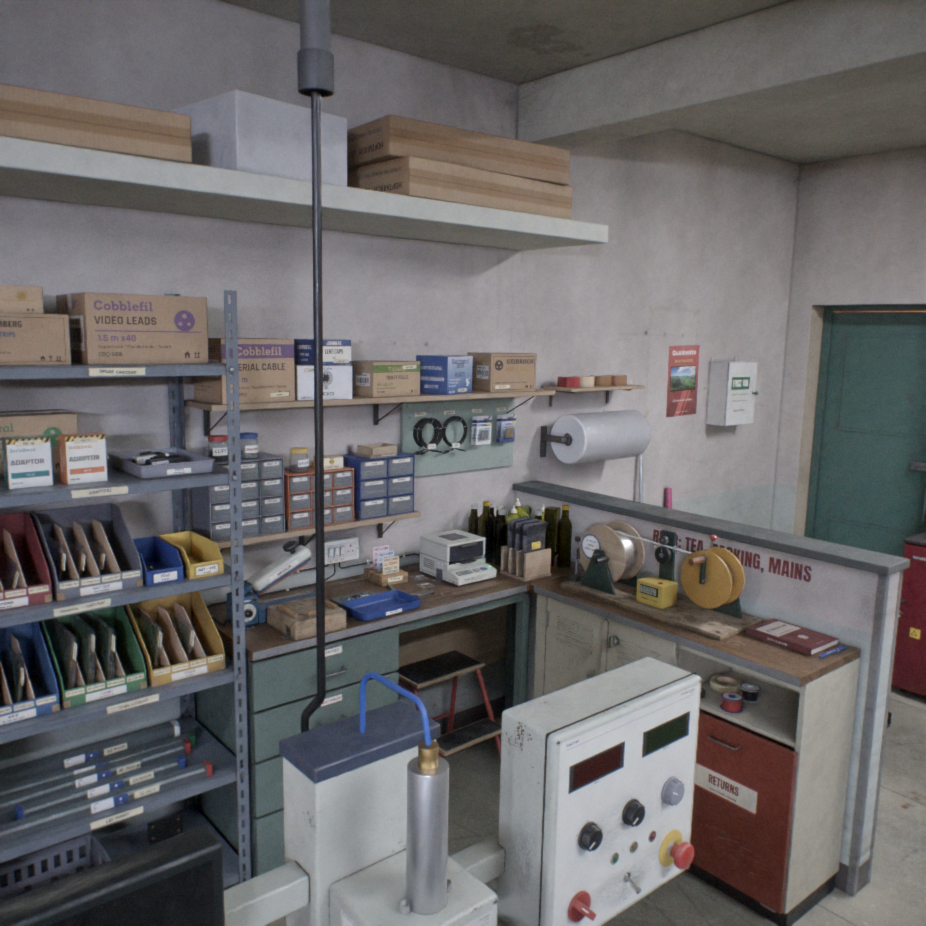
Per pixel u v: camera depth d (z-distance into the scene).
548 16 2.786
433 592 3.149
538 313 3.823
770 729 2.587
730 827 2.683
